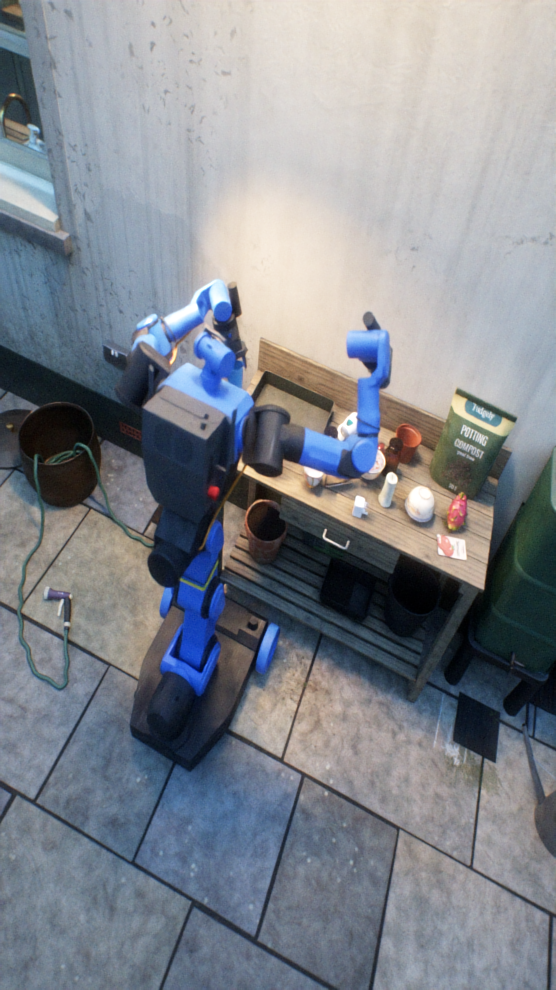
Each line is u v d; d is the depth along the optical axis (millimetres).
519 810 2446
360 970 2042
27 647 2499
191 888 2103
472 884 2255
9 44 2159
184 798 2270
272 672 2627
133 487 3103
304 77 1733
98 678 2489
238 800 2297
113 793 2242
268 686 2586
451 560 2044
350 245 1994
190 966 1974
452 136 1671
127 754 2331
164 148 2053
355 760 2458
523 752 2595
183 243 2263
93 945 1965
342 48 1648
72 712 2391
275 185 1972
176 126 1986
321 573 2768
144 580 2793
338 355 2290
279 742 2453
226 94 1854
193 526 1652
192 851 2171
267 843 2226
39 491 2729
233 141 1938
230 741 2423
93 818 2183
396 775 2449
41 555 2783
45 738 2317
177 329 1839
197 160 2030
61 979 1902
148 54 1877
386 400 2297
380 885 2204
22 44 2138
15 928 1959
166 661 2221
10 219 2482
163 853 2152
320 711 2557
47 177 2522
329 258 2055
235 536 3025
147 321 1788
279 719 2509
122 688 2480
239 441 1534
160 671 2254
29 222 2463
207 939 2024
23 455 2760
